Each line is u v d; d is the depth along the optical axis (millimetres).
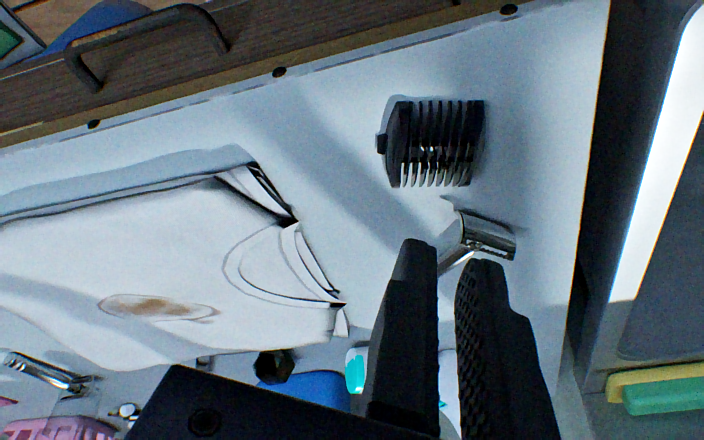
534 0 205
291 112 242
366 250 341
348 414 75
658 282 548
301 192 290
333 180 282
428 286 132
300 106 239
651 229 320
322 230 321
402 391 97
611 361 509
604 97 368
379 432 74
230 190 267
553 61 220
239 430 69
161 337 420
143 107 253
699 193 593
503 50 215
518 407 101
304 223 315
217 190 266
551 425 99
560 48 214
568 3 198
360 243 334
